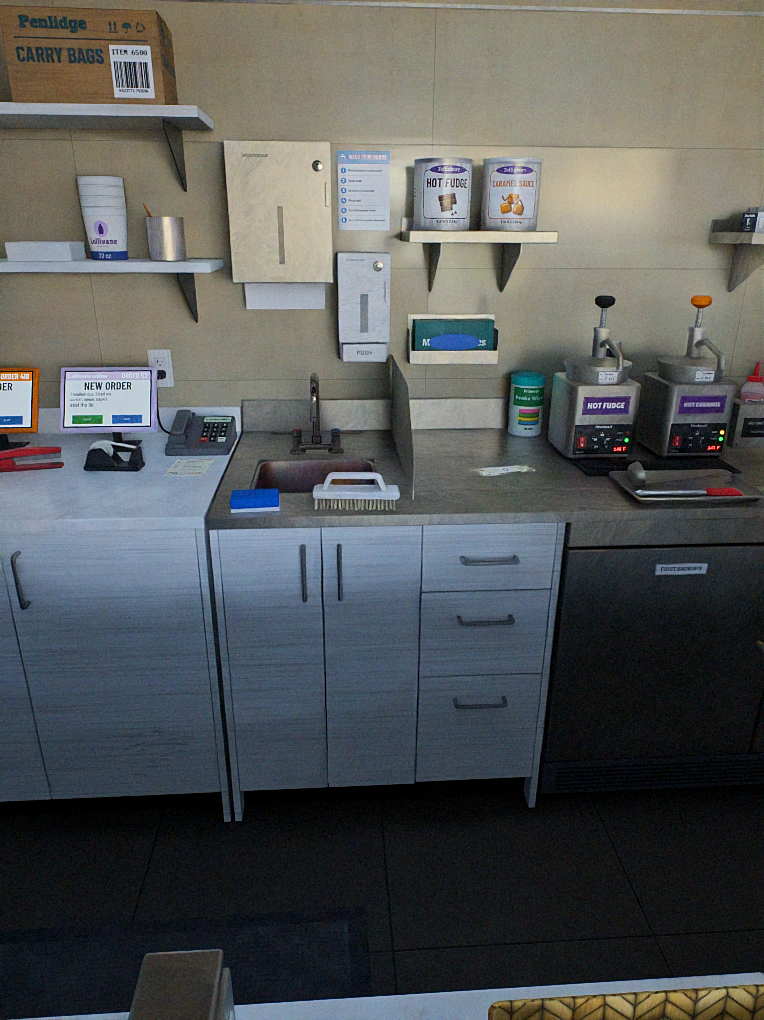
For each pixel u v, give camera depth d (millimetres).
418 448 2101
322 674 1781
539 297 2194
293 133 1986
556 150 2046
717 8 1943
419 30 1916
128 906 1690
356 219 2076
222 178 2015
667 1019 595
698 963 1566
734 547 1734
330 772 1895
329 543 1651
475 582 1714
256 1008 624
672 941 1614
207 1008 496
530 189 1900
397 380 2038
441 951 1589
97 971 1527
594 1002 584
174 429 2022
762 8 1950
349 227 2082
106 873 1776
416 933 1629
